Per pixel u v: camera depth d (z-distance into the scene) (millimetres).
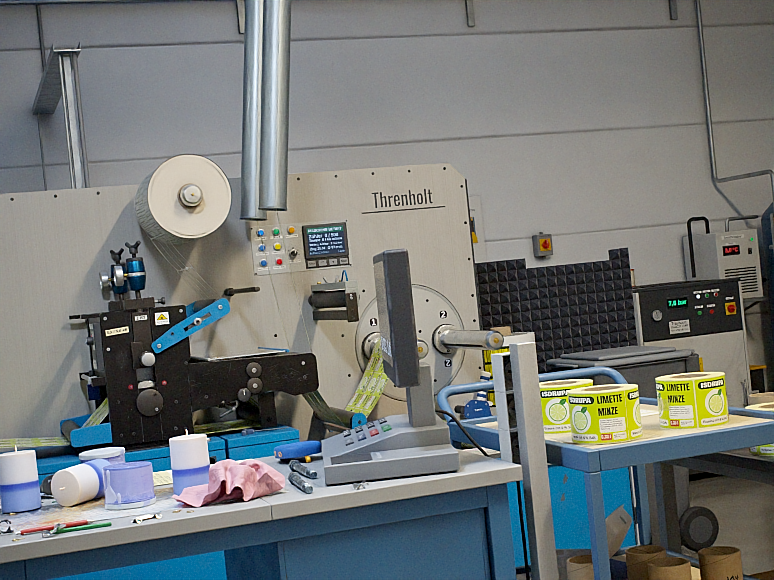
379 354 4804
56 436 4638
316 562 2344
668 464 3322
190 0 7001
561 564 2963
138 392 4215
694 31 8076
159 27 6981
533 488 2452
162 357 4243
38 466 4053
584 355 5621
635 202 7908
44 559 2174
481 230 7551
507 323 5888
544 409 2761
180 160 4359
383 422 2775
